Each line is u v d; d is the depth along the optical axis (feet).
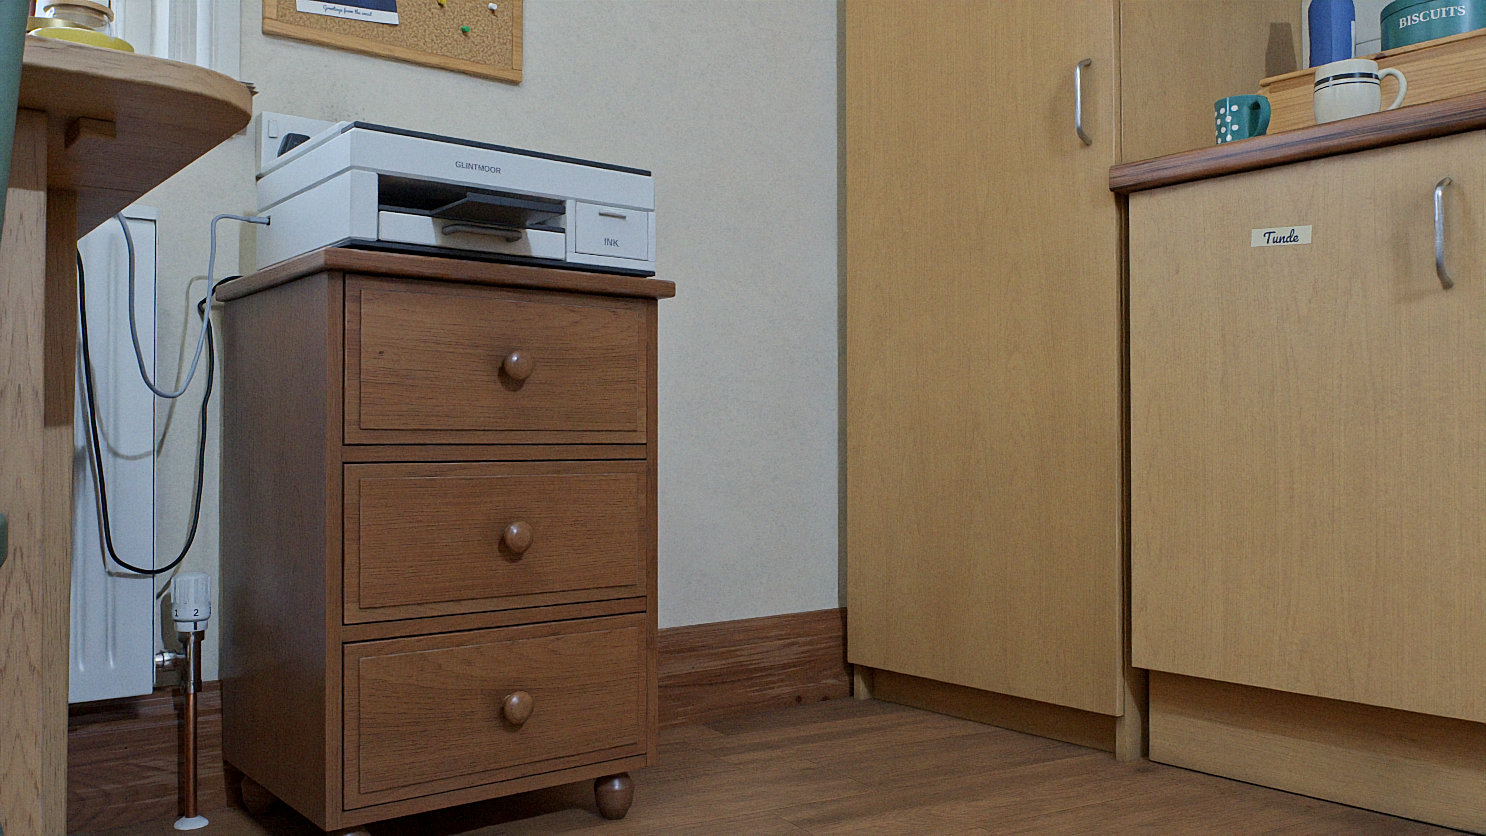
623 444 5.291
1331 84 5.302
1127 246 6.115
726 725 6.869
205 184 5.338
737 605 7.185
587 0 6.586
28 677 2.668
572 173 4.860
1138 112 6.193
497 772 4.684
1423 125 4.850
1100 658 6.103
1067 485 6.270
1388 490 5.012
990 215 6.683
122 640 4.803
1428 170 4.897
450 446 4.594
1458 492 4.800
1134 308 5.968
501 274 4.639
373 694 4.369
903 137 7.204
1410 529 4.942
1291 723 5.491
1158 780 5.724
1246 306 5.510
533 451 4.815
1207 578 5.649
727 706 7.046
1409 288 4.953
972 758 6.141
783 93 7.460
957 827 5.040
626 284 4.995
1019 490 6.512
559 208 4.452
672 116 6.932
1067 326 6.278
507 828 5.031
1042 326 6.403
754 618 7.246
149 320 4.880
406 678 4.448
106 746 5.000
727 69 7.187
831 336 7.686
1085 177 6.198
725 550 7.134
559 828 5.032
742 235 7.243
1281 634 5.366
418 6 5.934
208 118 2.782
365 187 4.323
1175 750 5.948
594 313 4.974
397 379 4.441
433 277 4.511
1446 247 4.842
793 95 7.511
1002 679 6.589
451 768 4.554
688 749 6.332
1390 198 5.014
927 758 6.144
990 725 6.855
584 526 4.931
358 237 4.308
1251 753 5.639
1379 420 5.043
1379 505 5.040
